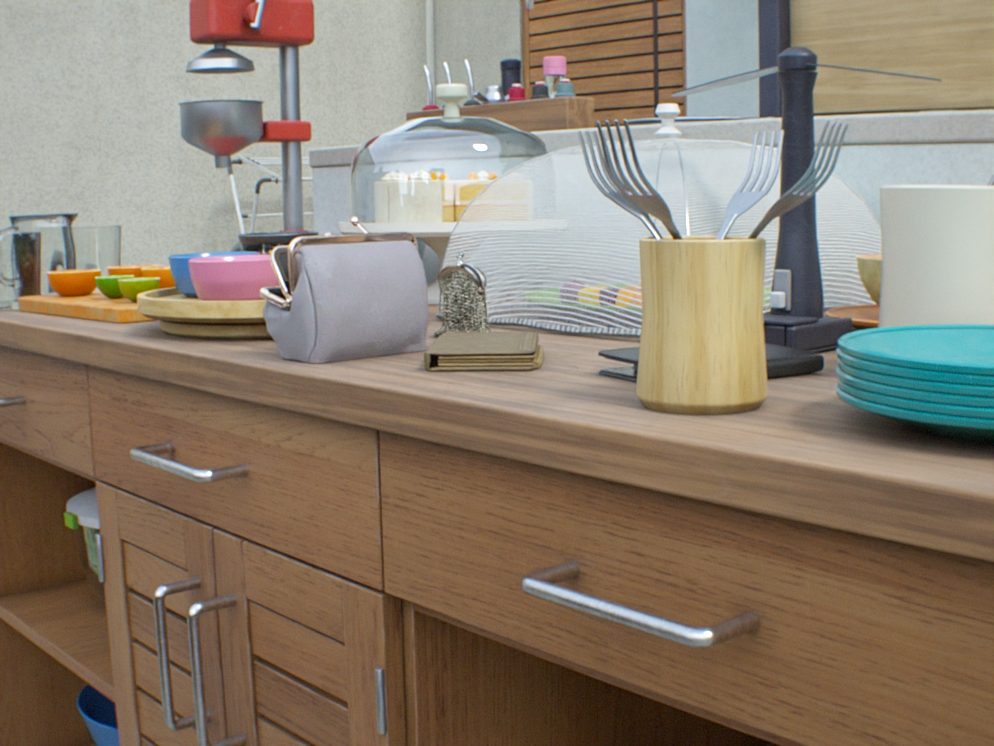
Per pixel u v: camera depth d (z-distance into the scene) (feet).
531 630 2.472
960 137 3.699
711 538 2.094
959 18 4.106
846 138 4.012
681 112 17.986
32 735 5.638
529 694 3.162
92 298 4.590
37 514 5.563
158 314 3.595
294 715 3.260
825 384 2.577
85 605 5.372
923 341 2.287
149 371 3.493
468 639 3.002
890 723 1.856
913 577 1.801
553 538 2.392
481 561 2.566
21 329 4.254
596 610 2.117
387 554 2.818
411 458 2.706
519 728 3.153
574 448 2.226
